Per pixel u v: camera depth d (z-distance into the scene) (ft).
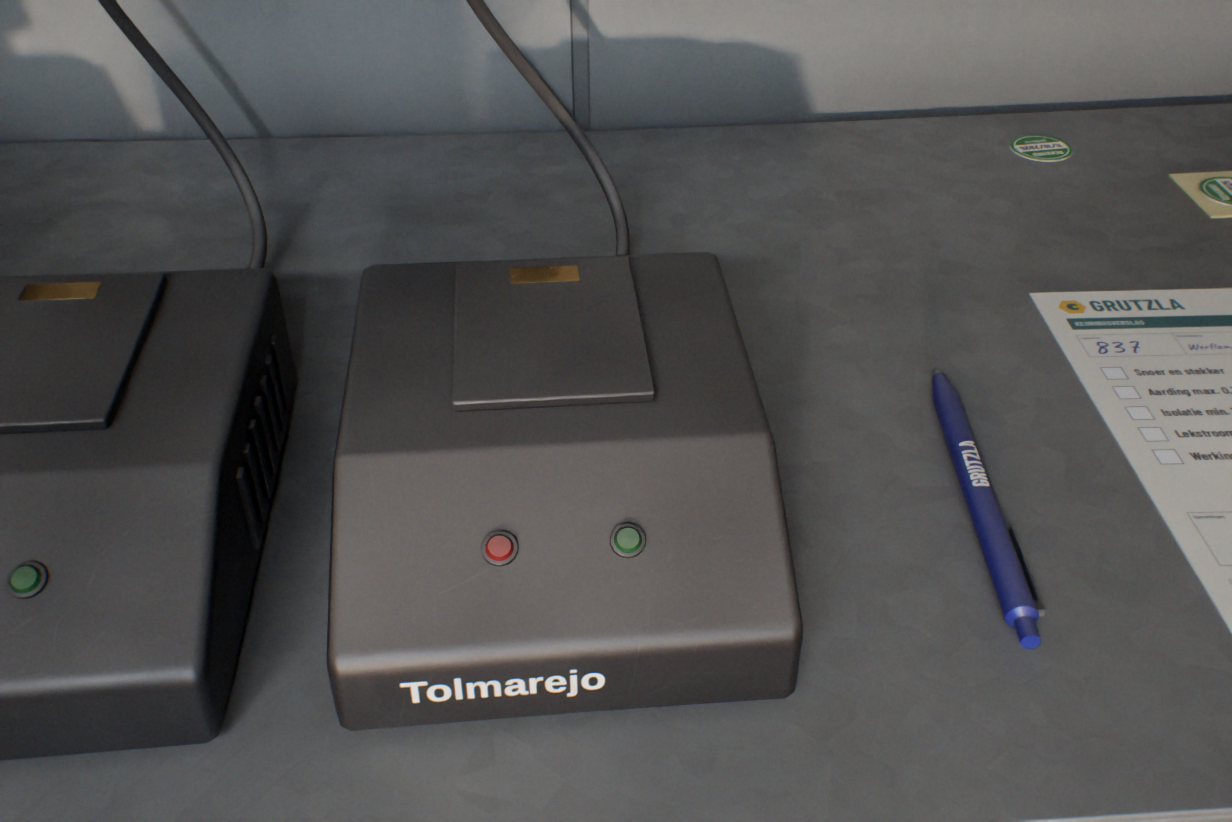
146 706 1.056
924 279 1.770
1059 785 1.081
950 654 1.198
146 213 1.906
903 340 1.642
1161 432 1.480
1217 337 1.646
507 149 2.110
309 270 1.776
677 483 1.143
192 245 1.829
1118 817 1.058
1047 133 2.168
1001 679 1.174
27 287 1.344
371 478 1.130
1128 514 1.365
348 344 1.624
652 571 1.103
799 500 1.378
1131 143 2.134
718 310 1.348
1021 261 1.811
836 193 1.986
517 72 2.145
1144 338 1.643
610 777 1.080
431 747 1.105
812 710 1.141
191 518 1.104
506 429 1.172
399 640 1.065
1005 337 1.649
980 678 1.175
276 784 1.074
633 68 2.161
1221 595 1.264
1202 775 1.092
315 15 2.055
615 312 1.319
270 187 1.983
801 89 2.216
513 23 2.093
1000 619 1.236
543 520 1.120
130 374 1.240
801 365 1.593
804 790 1.072
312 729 1.121
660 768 1.088
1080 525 1.350
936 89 2.243
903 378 1.571
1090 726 1.132
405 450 1.146
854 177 2.032
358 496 1.121
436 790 1.069
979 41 2.196
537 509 1.124
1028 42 2.206
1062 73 2.250
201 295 1.362
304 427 1.479
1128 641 1.216
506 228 1.885
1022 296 1.733
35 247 1.817
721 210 1.938
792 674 1.119
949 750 1.108
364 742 1.109
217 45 2.071
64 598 1.067
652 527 1.122
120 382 1.209
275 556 1.300
